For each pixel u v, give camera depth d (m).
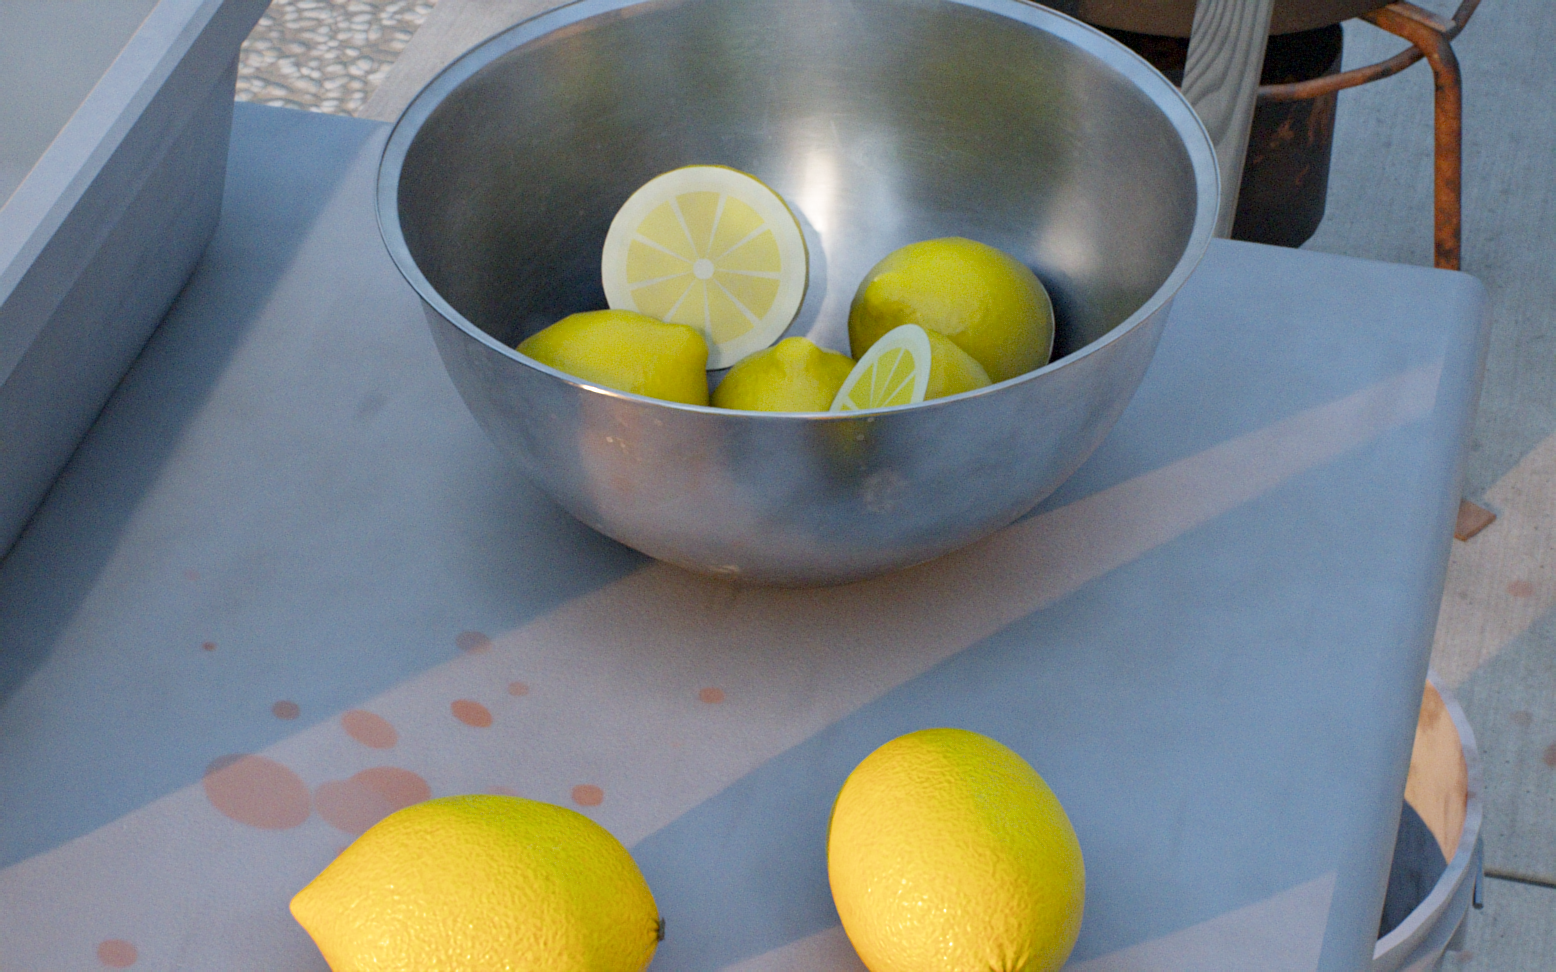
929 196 0.997
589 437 0.844
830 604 0.922
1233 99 1.499
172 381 1.007
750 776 0.868
